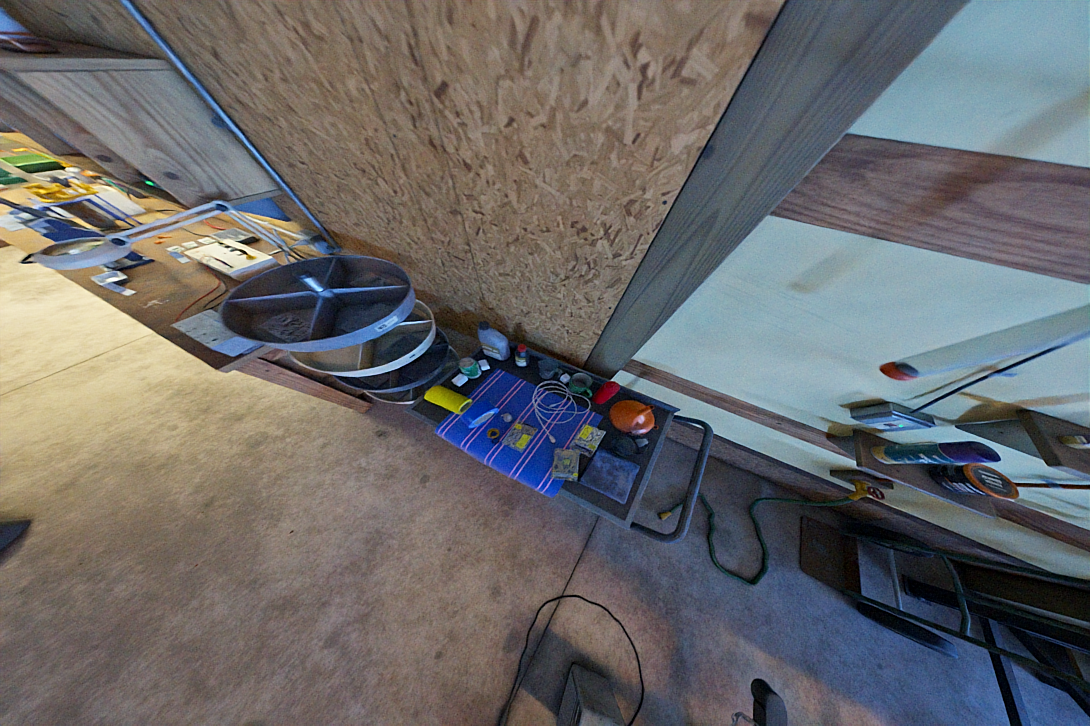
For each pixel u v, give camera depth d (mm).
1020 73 266
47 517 1244
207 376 1769
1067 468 463
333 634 1061
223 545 1217
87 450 1437
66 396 1623
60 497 1296
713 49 262
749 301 615
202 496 1334
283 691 964
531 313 863
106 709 918
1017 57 261
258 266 1172
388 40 380
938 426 679
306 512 1317
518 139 417
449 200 595
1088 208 313
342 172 679
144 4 512
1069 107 270
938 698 1048
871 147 346
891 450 728
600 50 296
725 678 1048
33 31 756
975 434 610
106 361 1796
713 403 1073
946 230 379
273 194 895
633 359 1062
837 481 1174
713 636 1122
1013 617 996
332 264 840
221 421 1582
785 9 232
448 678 1006
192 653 1008
